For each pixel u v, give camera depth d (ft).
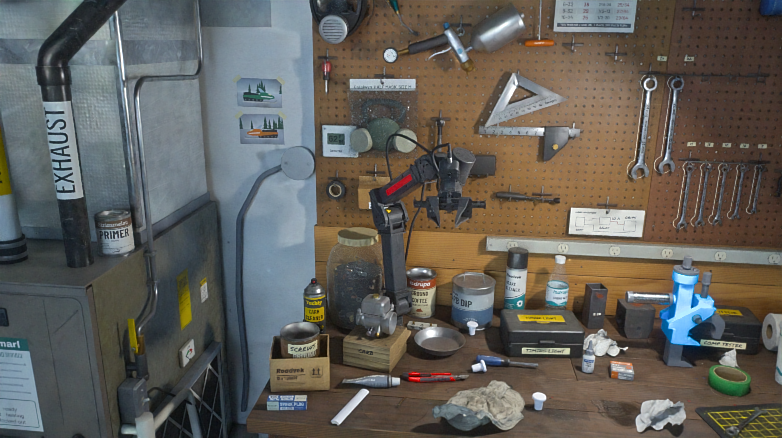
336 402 5.032
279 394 5.133
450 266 6.737
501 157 6.328
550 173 6.319
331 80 6.297
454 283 6.283
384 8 6.037
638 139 6.123
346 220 6.716
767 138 5.984
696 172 6.152
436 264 6.749
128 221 5.046
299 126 6.557
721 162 6.068
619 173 6.321
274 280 7.114
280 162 6.696
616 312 6.347
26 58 4.968
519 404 5.032
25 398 4.808
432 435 4.650
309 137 6.580
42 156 5.207
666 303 5.517
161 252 5.570
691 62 5.864
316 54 6.239
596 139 6.169
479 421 4.770
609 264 6.529
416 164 5.283
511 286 6.371
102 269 4.747
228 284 7.196
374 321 5.554
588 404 5.055
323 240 6.818
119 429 4.994
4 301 4.573
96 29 4.434
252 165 6.742
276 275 7.093
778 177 6.077
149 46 5.305
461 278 6.449
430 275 6.717
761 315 6.502
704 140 6.055
